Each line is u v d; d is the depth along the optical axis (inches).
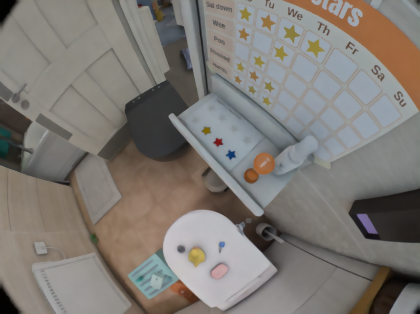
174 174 42.89
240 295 18.77
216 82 11.10
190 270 19.41
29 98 11.30
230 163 10.43
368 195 5.48
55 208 27.07
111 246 34.92
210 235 21.50
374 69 2.43
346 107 4.42
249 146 10.82
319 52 3.86
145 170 43.52
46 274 9.36
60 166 37.67
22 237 9.65
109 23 16.77
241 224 25.87
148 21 27.53
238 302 18.20
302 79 5.48
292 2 2.98
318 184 9.61
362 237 7.26
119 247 35.01
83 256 23.66
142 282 27.27
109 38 19.46
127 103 34.25
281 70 6.08
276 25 4.33
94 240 34.13
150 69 35.57
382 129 3.31
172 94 32.89
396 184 3.43
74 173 43.70
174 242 21.17
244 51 6.93
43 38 7.46
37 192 22.15
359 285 6.15
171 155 29.40
